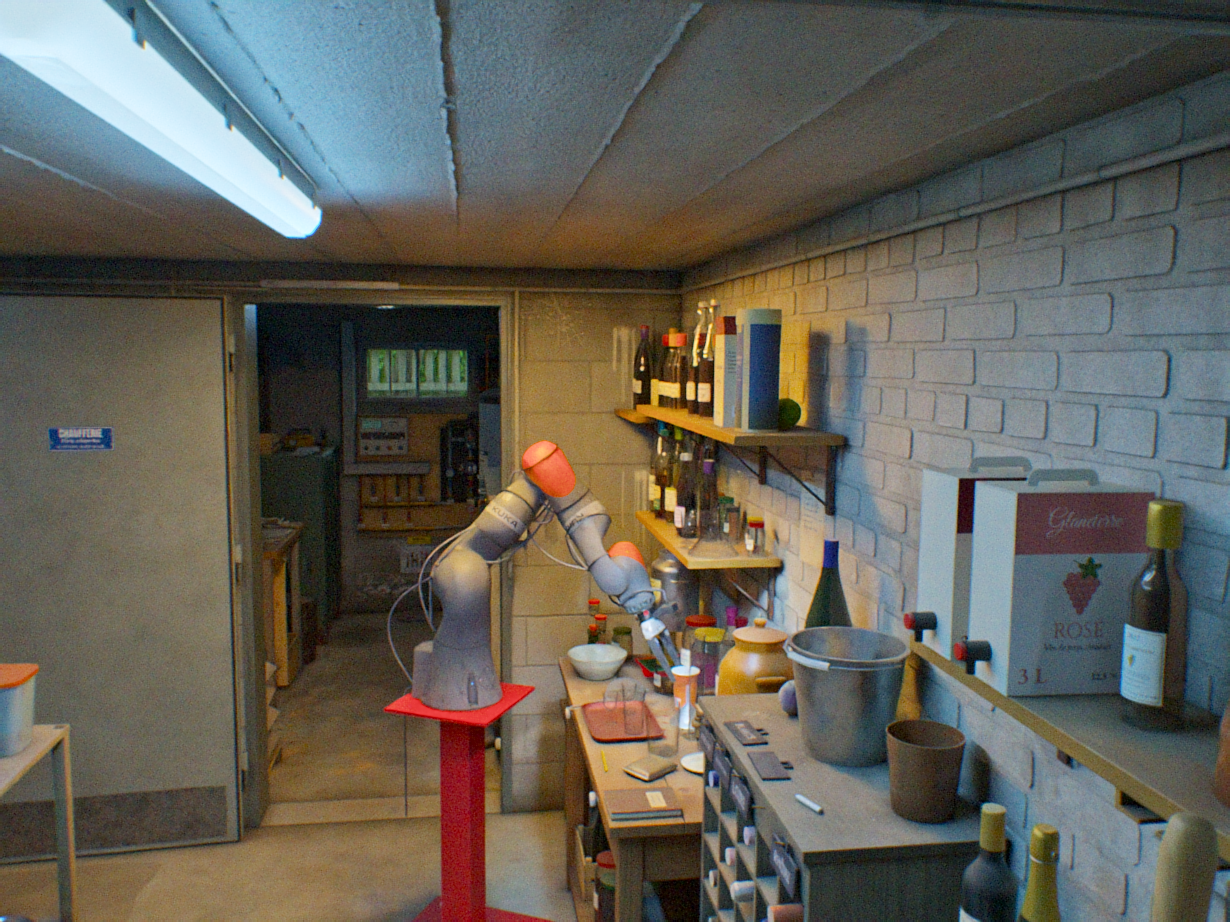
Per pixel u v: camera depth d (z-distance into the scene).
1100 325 1.318
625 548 2.925
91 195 2.079
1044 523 1.143
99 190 1.999
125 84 0.868
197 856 3.626
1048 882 1.287
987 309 1.603
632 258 3.372
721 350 2.386
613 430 3.890
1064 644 1.162
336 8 0.922
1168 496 1.196
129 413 3.490
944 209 1.745
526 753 3.976
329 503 6.266
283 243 3.001
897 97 1.235
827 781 1.725
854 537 2.166
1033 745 1.485
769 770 1.756
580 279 3.811
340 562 6.833
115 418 3.481
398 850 3.682
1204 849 0.601
